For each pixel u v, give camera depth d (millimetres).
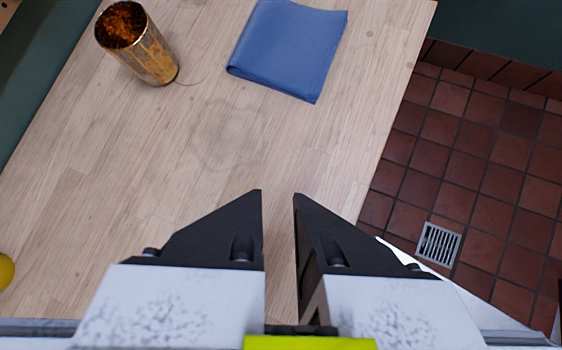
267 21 406
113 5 342
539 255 1118
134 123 418
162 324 62
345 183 365
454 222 1178
